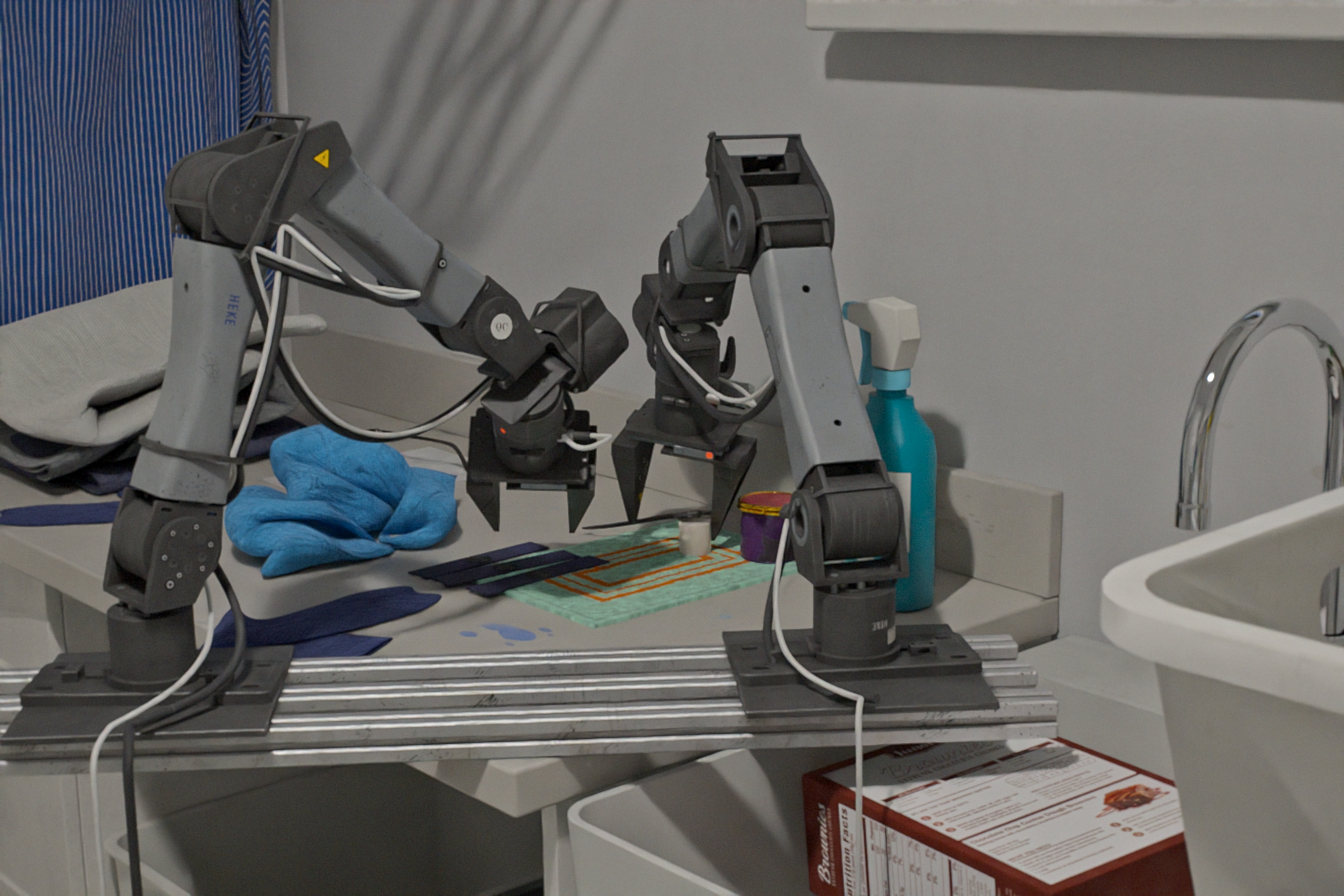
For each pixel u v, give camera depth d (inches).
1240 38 62.54
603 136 89.99
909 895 58.92
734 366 80.54
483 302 65.48
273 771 93.92
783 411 64.11
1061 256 71.85
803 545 61.88
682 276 73.79
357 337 106.81
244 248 59.68
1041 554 73.78
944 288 76.25
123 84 101.66
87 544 82.71
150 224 103.37
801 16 79.61
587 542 81.45
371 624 71.76
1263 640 27.83
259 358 93.50
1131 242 69.49
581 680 62.64
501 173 96.15
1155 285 69.03
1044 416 73.60
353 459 81.58
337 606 73.52
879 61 76.89
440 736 59.26
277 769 94.04
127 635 59.98
